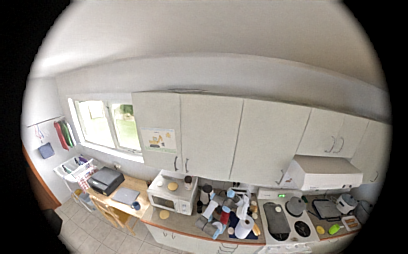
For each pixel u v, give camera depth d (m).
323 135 0.620
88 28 0.316
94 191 1.186
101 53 0.685
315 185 0.558
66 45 0.394
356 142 0.580
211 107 0.685
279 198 1.183
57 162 1.366
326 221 0.827
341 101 0.775
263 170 0.791
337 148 0.628
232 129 0.714
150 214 0.979
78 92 1.226
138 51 0.766
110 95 1.135
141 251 1.118
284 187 1.215
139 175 1.570
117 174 1.405
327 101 0.809
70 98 1.288
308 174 0.570
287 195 1.164
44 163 1.128
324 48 0.401
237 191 1.171
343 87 0.729
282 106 0.611
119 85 1.084
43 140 1.131
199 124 0.739
